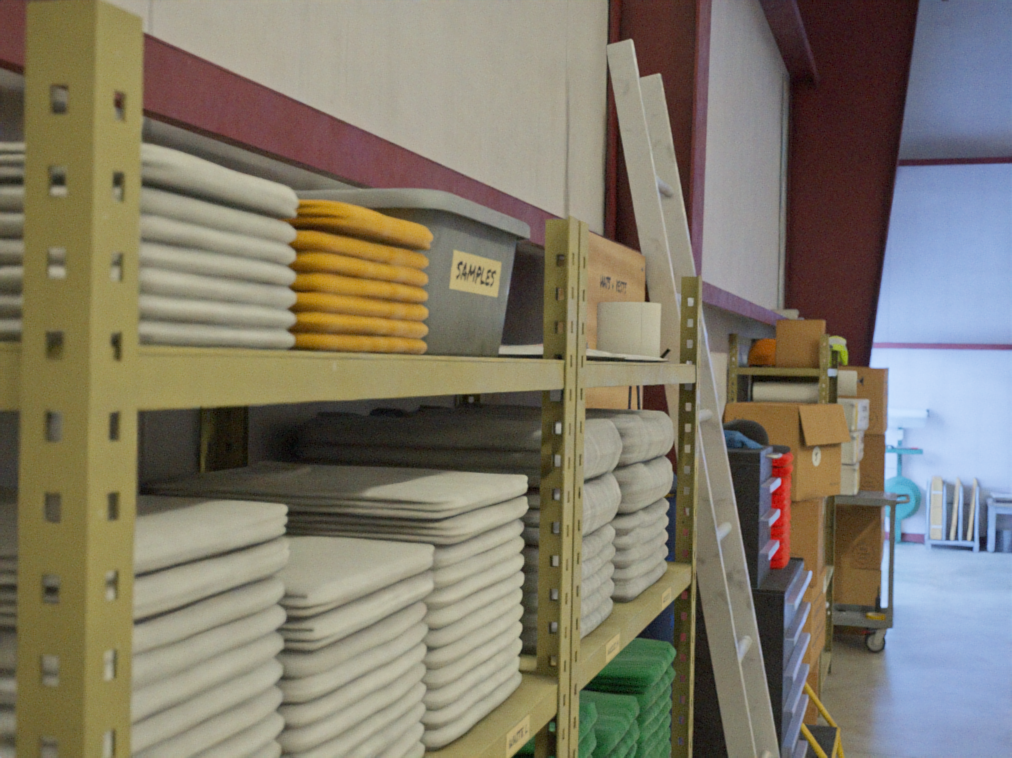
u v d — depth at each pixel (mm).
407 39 2204
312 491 1209
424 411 2073
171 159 692
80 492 603
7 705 689
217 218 746
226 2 1624
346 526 1204
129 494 633
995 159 11913
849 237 8808
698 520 3111
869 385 7912
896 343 12177
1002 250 12087
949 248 12224
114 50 613
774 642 3740
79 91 602
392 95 2146
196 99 1183
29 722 611
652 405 3684
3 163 688
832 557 6910
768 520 3791
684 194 3654
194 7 1552
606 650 1675
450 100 2415
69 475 604
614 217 3676
